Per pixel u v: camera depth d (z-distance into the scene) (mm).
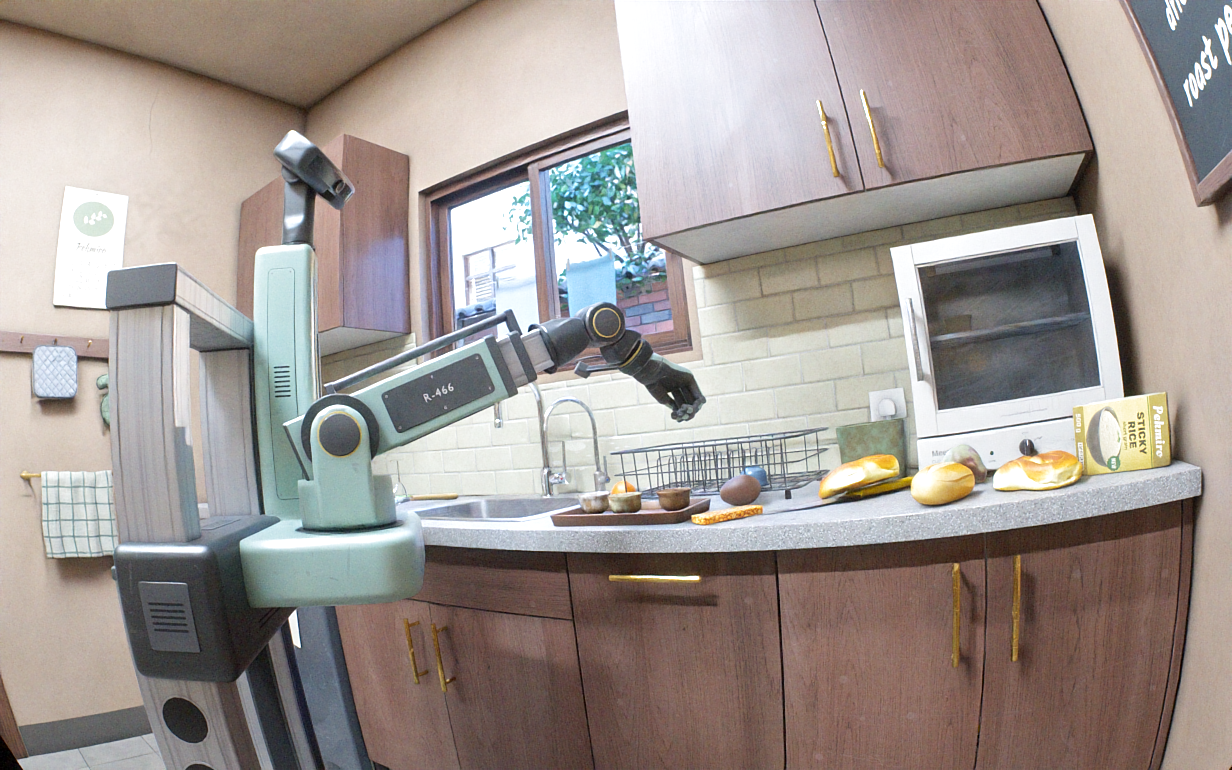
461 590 1295
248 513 919
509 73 2091
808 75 1246
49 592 1405
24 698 1164
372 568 723
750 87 1311
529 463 1932
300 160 936
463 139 2173
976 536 824
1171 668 623
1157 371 821
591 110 1909
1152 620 658
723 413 1642
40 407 1522
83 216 1721
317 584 699
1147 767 604
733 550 970
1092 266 937
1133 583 685
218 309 789
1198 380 632
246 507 919
